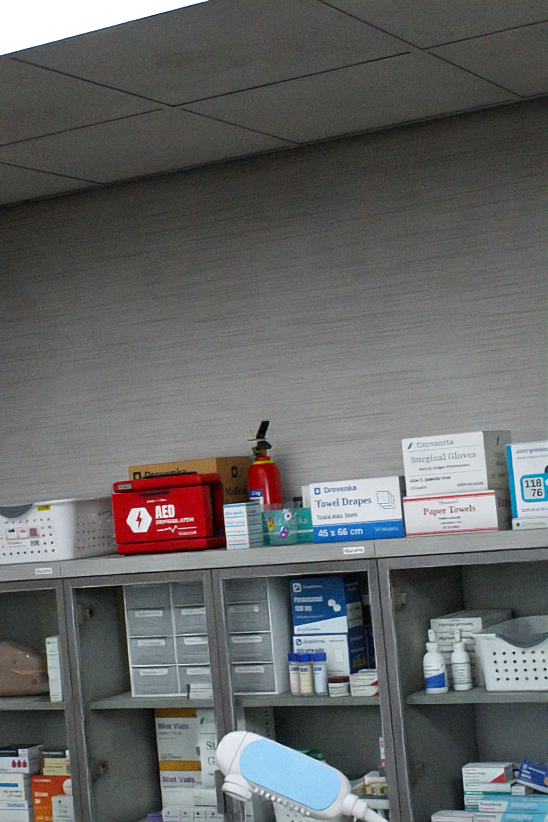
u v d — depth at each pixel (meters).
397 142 3.957
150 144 3.917
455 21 3.081
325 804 2.381
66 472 4.447
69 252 4.438
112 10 2.791
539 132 3.780
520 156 3.803
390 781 3.488
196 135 3.864
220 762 2.438
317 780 2.399
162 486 3.858
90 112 3.539
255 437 4.156
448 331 3.894
